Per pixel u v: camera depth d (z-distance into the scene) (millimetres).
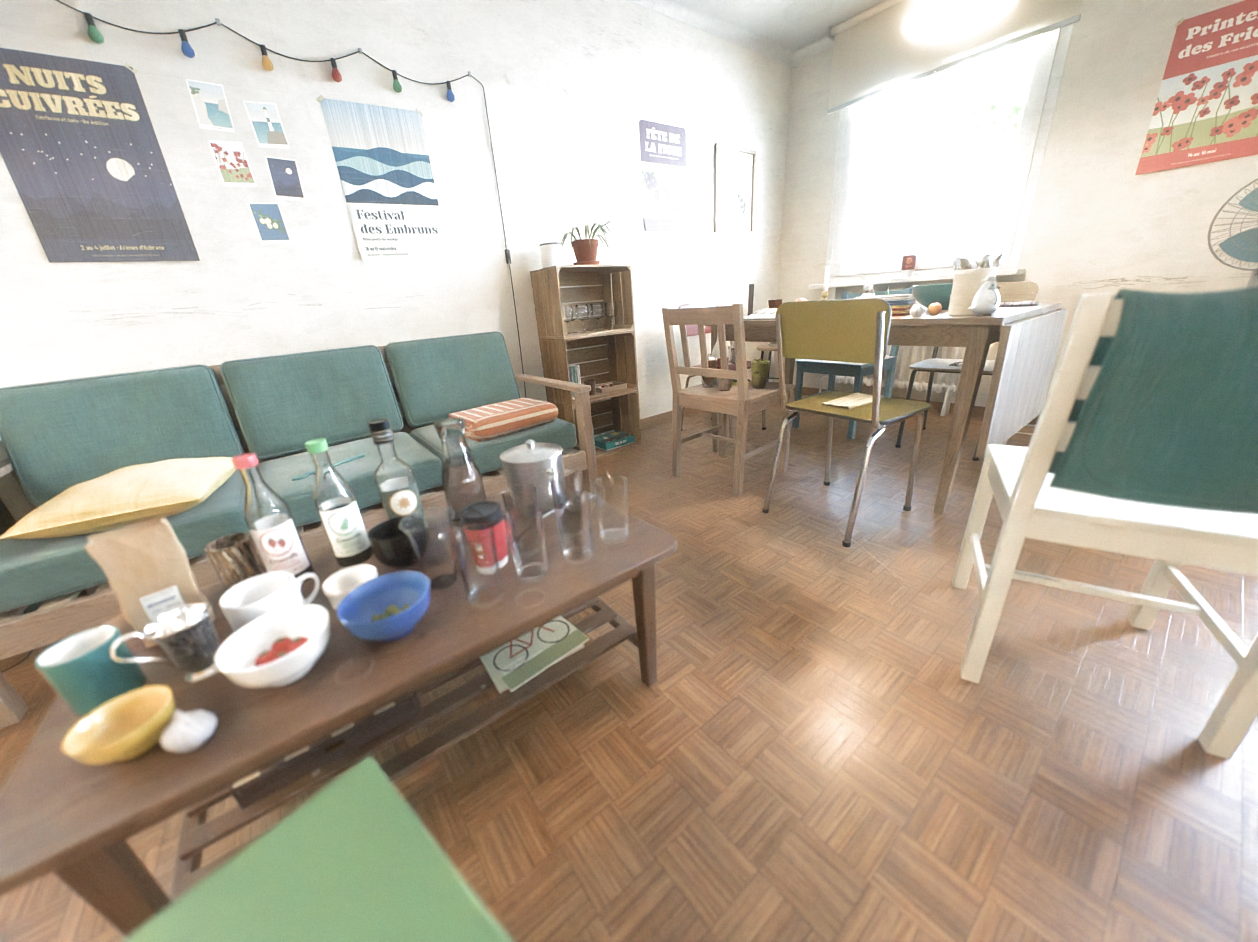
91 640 624
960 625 1163
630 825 777
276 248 1759
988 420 1469
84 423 1426
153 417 1522
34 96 1313
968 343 1484
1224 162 1877
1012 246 2514
